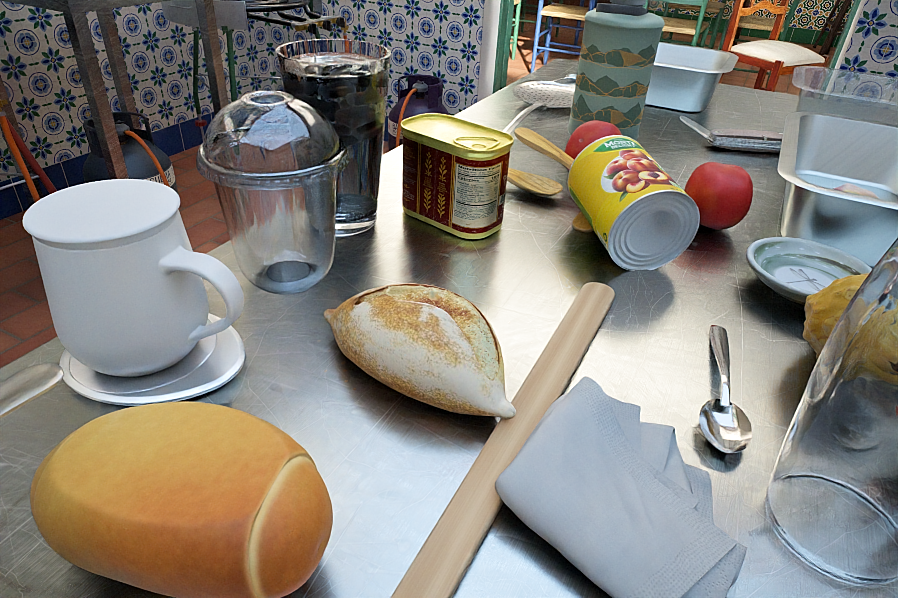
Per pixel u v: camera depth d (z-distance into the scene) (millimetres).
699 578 257
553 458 293
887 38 2044
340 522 291
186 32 2770
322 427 342
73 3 1583
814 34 6053
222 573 218
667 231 483
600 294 458
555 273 494
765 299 476
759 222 592
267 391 364
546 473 287
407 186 550
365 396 364
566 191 632
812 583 277
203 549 217
